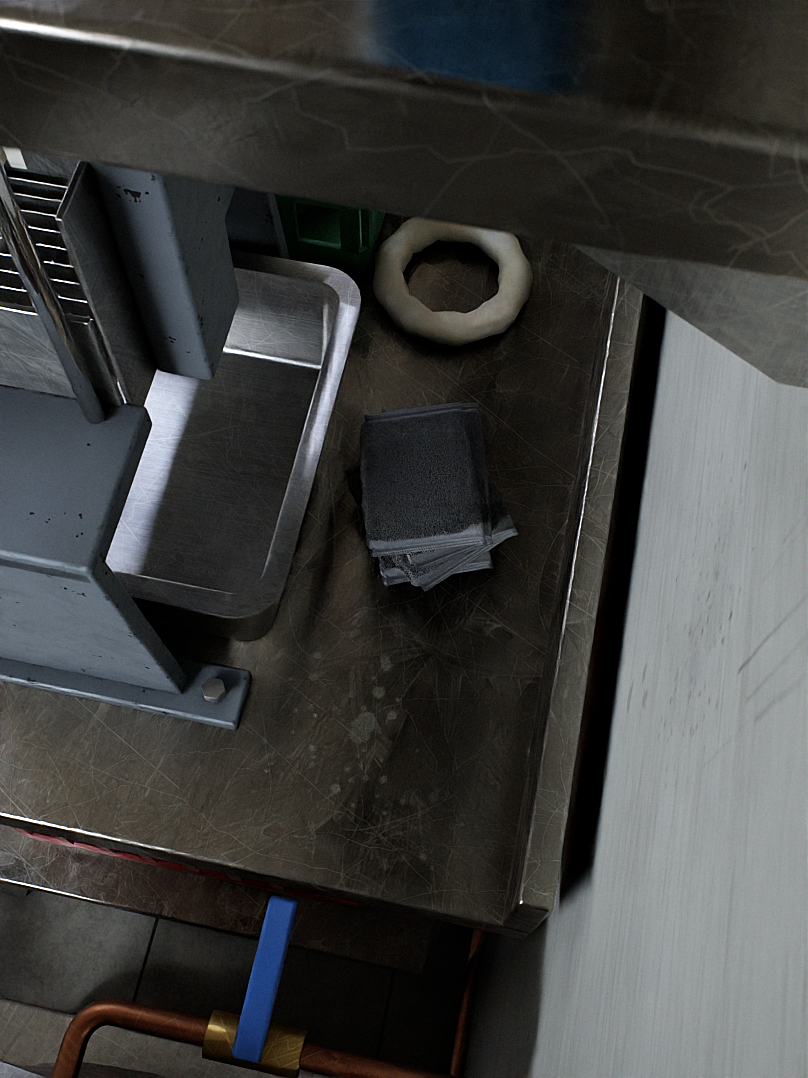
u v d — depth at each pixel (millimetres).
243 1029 683
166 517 818
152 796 737
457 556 775
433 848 725
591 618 685
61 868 1378
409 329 873
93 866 1379
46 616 659
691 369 632
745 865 333
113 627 651
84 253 517
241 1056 677
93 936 1554
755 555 395
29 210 657
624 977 486
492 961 1298
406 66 164
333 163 180
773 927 296
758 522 400
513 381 873
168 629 786
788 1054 266
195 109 176
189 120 178
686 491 569
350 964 1541
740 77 163
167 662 715
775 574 363
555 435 853
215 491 827
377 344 887
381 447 770
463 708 764
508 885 707
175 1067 1069
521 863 639
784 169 162
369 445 771
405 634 786
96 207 520
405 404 864
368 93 166
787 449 379
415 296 906
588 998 571
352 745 753
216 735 755
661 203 173
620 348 767
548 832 631
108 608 622
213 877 1360
